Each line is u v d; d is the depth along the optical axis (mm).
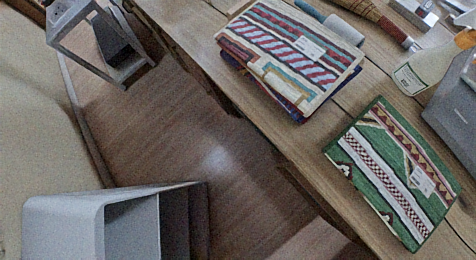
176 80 1440
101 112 1510
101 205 361
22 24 1404
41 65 1393
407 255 266
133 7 1214
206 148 1247
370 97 356
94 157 1309
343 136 325
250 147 1195
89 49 1795
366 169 303
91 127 1491
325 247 962
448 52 213
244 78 420
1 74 880
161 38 969
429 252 256
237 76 424
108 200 384
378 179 294
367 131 319
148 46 1607
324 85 304
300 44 330
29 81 1129
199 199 1107
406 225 262
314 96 302
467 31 177
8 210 541
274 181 1113
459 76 253
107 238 610
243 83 417
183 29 497
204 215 1085
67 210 357
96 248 323
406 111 334
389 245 279
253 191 1120
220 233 1088
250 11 376
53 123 1144
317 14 393
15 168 683
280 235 1026
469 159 251
